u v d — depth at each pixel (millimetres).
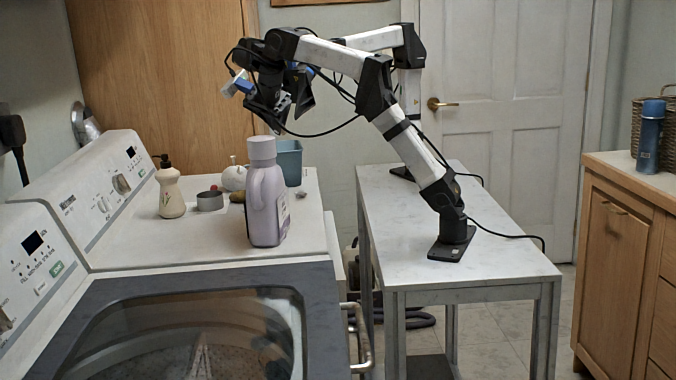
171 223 1570
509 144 3025
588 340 2163
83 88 2041
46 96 1754
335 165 2985
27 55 1651
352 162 2987
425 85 2893
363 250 2049
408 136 1255
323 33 2776
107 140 1795
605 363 2049
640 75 2802
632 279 1837
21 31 1626
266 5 2717
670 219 1620
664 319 1683
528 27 2850
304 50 1275
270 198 1338
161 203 1596
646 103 1760
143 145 2119
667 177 1773
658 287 1700
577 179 3117
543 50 2891
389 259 1256
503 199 3119
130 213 1645
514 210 3151
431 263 1227
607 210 1956
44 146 1714
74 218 1336
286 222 1433
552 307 1175
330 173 2996
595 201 2032
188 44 2023
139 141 1954
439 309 2876
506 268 1187
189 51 2030
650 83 2728
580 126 3025
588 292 2134
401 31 1631
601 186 1980
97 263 1344
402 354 1194
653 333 1742
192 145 2134
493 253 1258
